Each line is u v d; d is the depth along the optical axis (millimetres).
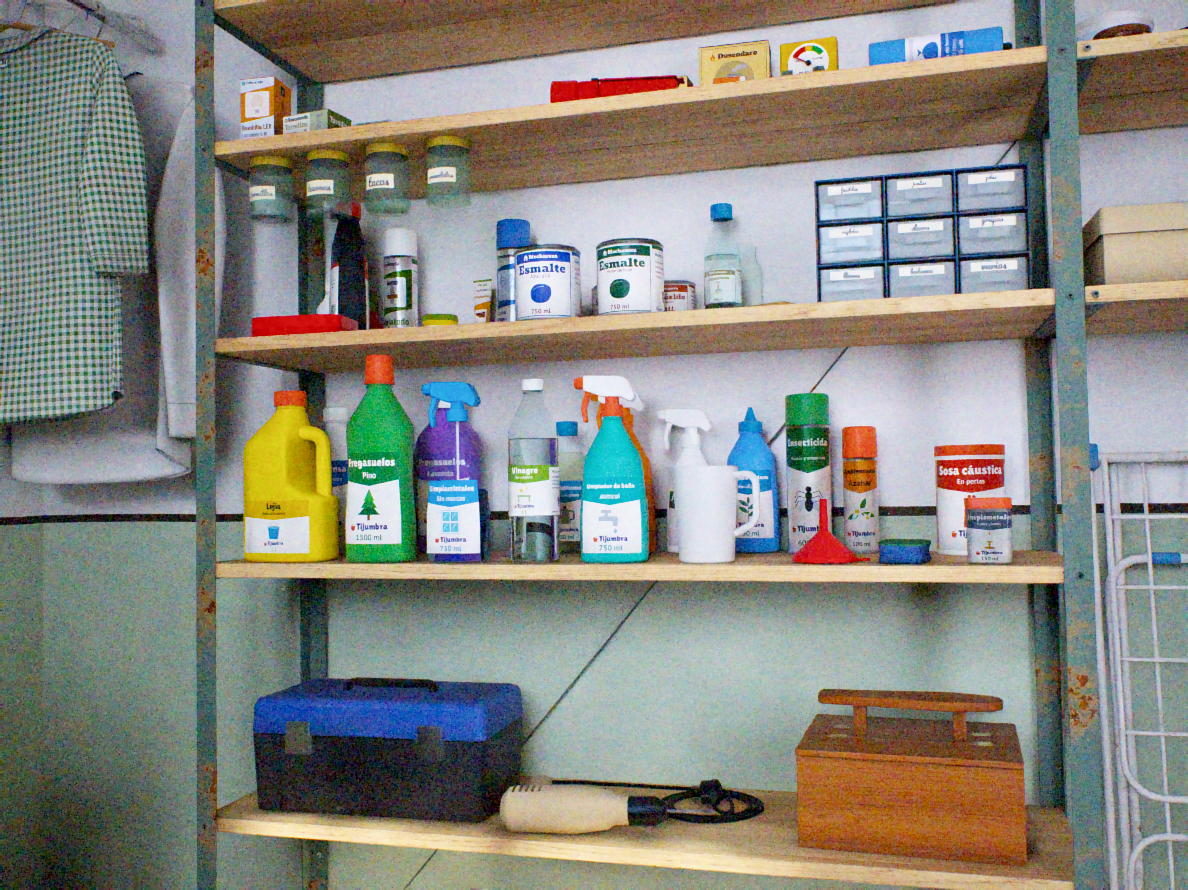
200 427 1776
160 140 1997
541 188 2022
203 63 1797
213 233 1781
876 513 1760
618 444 1634
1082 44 1438
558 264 1661
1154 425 1731
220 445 2189
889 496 1836
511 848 1615
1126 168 1754
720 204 1842
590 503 1633
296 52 1984
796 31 1902
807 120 1669
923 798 1509
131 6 2281
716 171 1934
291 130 1796
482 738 1700
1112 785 1620
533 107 1644
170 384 1918
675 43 1961
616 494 1623
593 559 1627
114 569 2248
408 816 1727
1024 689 1770
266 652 2146
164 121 1994
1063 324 1429
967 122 1691
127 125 1785
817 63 1631
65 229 1773
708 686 1908
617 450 1631
